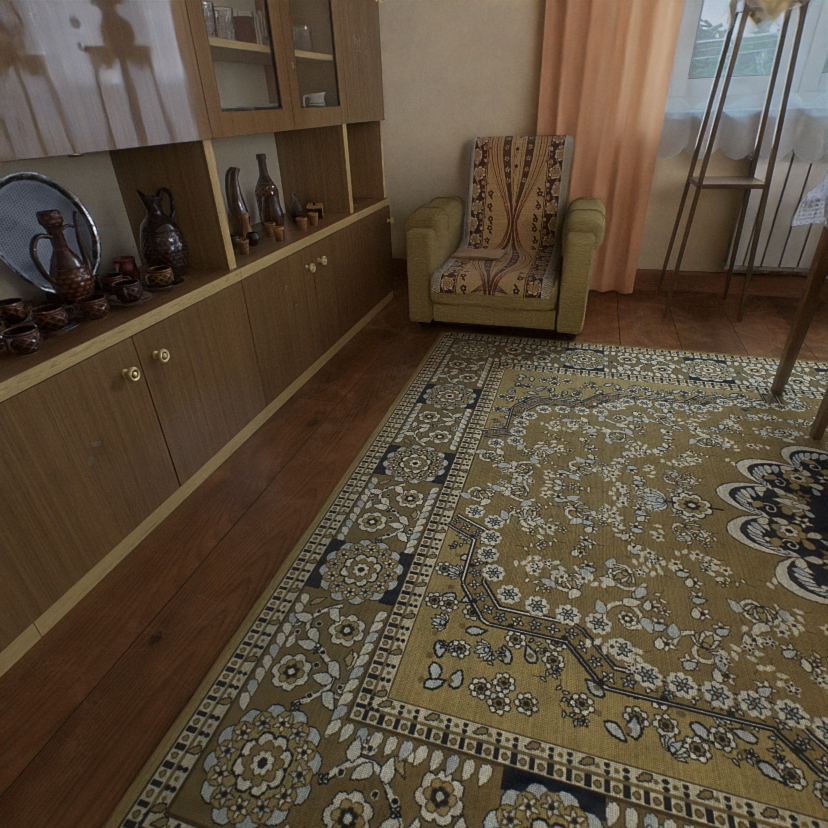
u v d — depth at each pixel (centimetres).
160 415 136.9
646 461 157.6
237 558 130.1
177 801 84.2
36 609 109.7
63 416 110.3
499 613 112.8
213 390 156.2
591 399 190.9
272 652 106.6
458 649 105.7
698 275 286.9
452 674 101.2
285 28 168.9
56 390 108.1
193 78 133.8
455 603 115.5
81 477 116.3
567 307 222.0
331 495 149.0
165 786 86.1
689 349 226.5
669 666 101.0
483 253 250.3
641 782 84.2
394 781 85.6
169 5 123.8
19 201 129.1
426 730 92.3
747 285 243.6
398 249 330.6
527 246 260.1
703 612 111.2
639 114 248.6
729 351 223.4
